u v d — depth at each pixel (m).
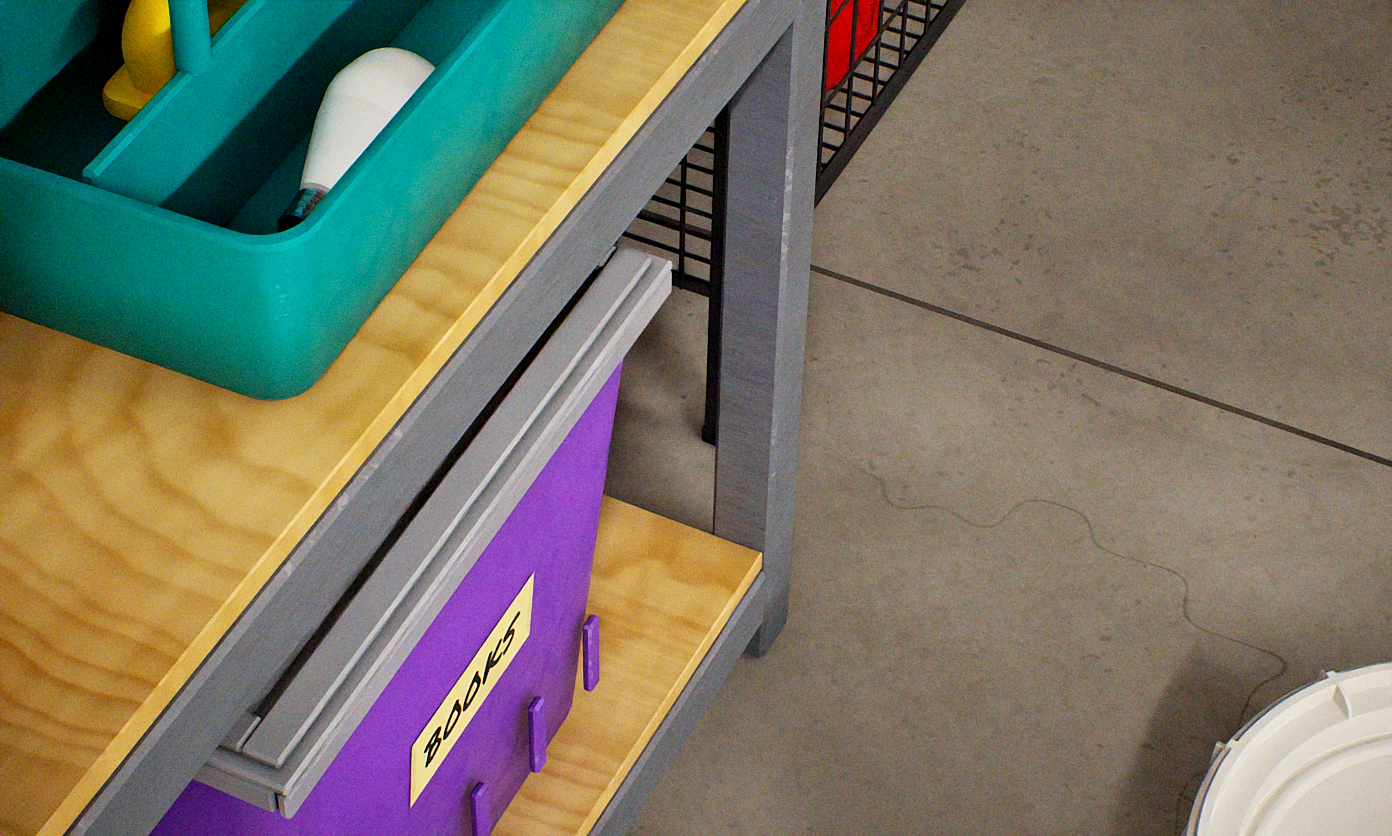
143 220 1.058
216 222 1.182
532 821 1.547
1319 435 1.936
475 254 1.190
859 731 1.731
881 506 1.875
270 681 1.203
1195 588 1.826
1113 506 1.880
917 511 1.872
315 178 1.169
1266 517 1.876
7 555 1.054
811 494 1.881
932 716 1.741
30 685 1.006
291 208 1.164
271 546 1.062
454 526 1.269
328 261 1.081
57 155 1.215
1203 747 1.727
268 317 1.073
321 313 1.096
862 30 1.941
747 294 1.569
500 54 1.179
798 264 1.564
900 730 1.732
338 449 1.101
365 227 1.106
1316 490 1.896
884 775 1.706
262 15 1.163
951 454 1.913
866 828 1.675
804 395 1.952
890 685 1.759
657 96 1.286
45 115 1.199
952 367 1.977
